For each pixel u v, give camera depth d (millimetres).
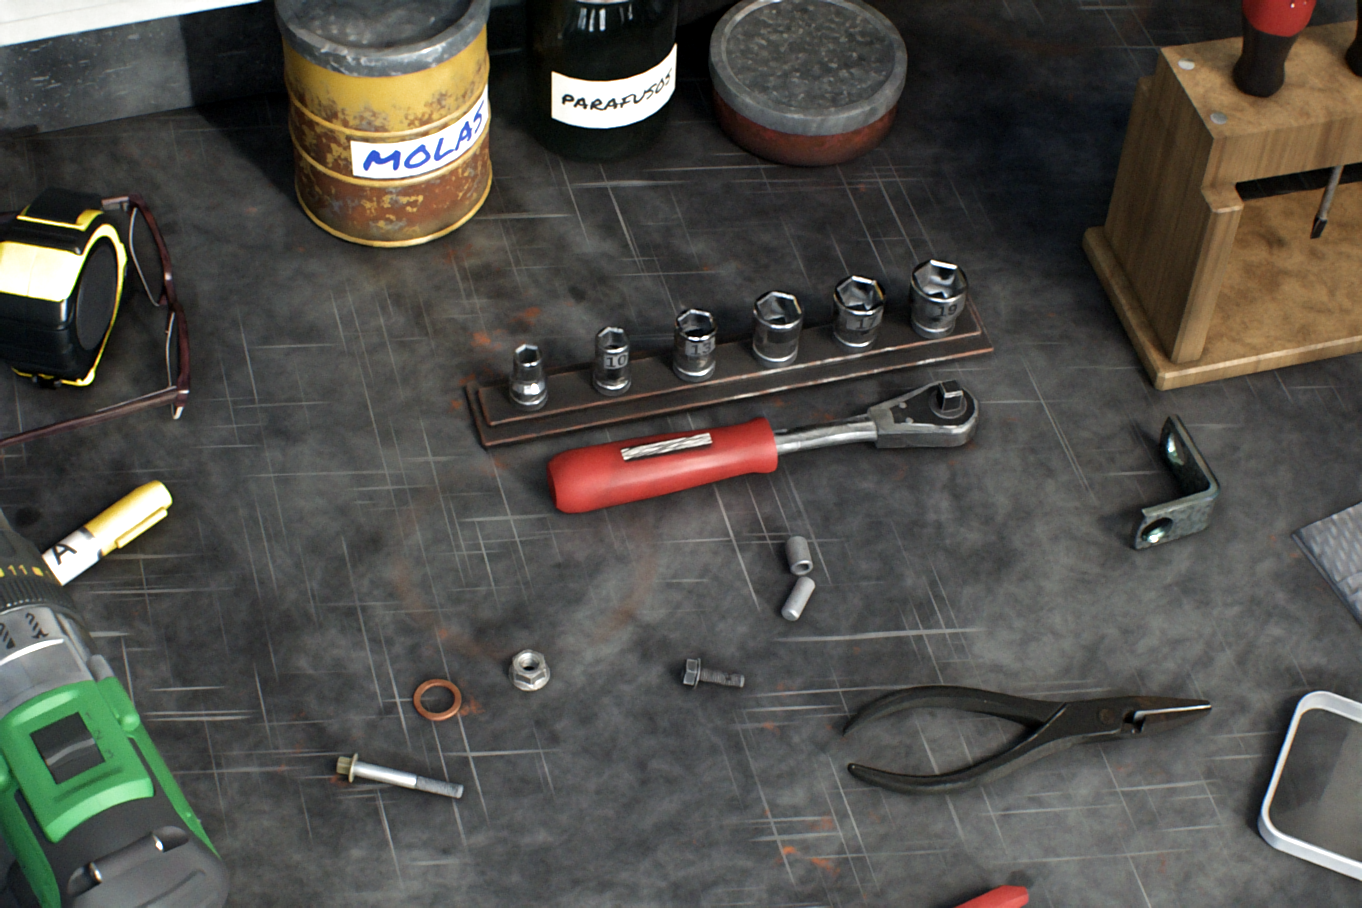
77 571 1053
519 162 1229
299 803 992
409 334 1154
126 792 732
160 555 1069
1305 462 1123
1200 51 1084
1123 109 1270
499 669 1037
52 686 752
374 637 1045
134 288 1159
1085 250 1199
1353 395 1150
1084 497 1106
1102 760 1018
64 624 784
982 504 1101
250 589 1059
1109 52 1298
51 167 1218
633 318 1165
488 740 1015
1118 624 1062
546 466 1107
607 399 1122
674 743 1017
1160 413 1139
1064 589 1073
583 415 1121
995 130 1256
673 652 1046
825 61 1231
